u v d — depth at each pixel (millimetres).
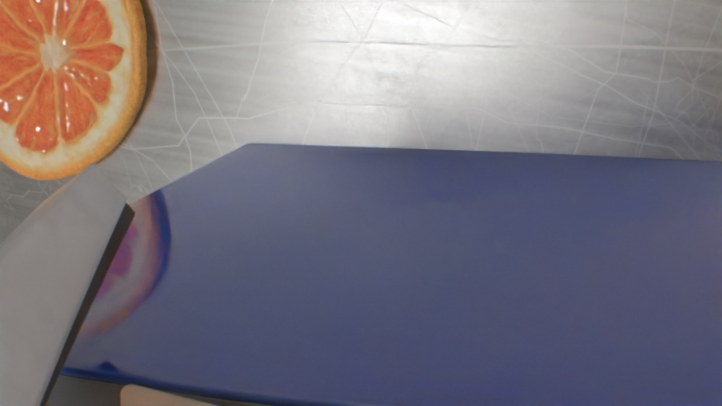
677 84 168
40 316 56
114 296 89
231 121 194
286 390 67
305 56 185
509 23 172
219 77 191
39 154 203
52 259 62
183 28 190
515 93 177
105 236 72
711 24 162
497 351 74
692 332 77
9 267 56
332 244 109
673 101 169
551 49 172
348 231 116
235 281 94
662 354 72
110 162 205
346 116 187
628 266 98
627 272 96
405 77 181
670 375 68
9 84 200
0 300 53
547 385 67
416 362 72
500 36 174
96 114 196
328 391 67
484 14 173
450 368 71
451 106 181
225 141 196
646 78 169
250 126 193
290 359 73
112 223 75
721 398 63
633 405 63
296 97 188
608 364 71
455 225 118
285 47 185
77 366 70
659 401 63
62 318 59
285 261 102
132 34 184
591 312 83
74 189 72
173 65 193
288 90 188
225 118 194
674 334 77
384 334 79
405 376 69
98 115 195
